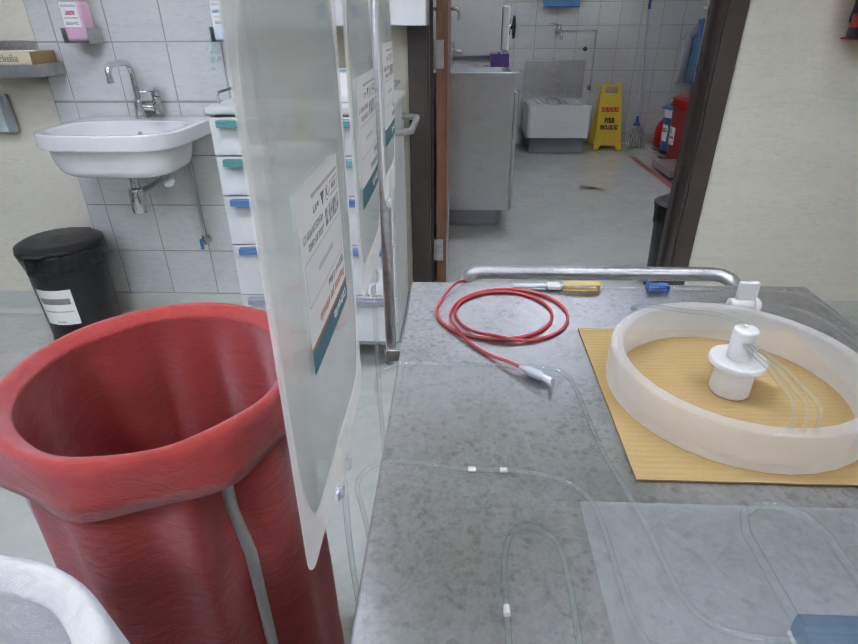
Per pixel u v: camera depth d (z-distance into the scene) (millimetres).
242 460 613
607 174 4719
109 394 835
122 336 814
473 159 3387
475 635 339
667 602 357
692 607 354
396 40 1966
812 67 1951
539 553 391
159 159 1840
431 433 504
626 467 465
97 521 600
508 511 424
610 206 3920
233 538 694
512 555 389
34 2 1951
